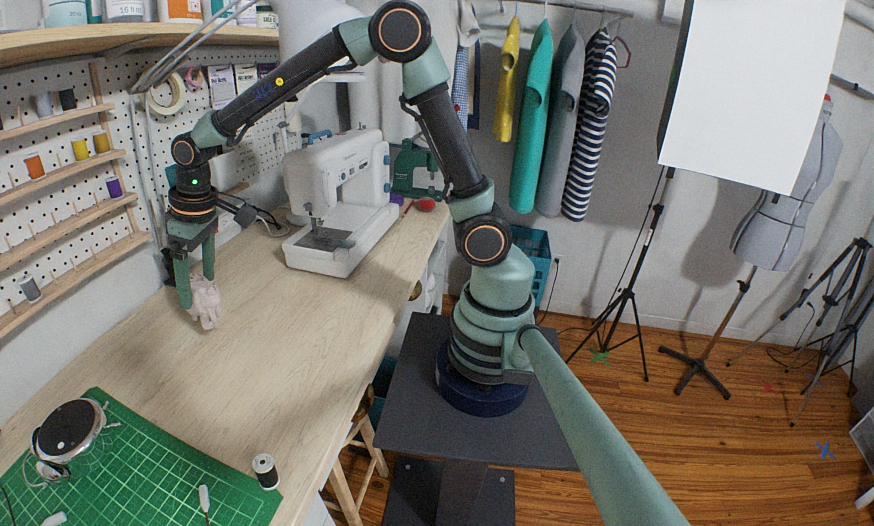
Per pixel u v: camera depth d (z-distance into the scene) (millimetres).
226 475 376
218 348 572
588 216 1761
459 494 785
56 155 395
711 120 777
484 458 471
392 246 944
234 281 756
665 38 1244
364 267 844
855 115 1077
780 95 681
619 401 1508
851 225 1337
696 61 716
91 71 430
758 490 1031
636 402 1499
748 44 649
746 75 689
